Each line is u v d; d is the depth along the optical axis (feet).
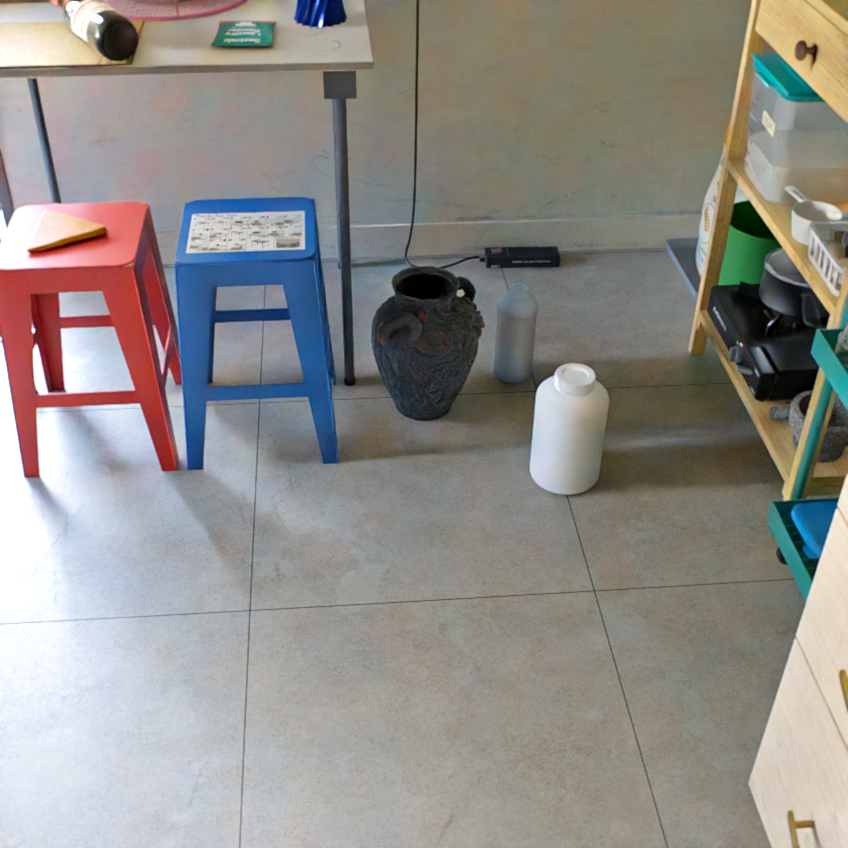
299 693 5.822
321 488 7.118
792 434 6.983
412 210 9.253
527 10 8.368
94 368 8.142
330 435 7.188
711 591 6.442
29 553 6.615
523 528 6.846
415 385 7.335
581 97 8.824
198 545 6.690
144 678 5.886
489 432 7.600
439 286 7.412
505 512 6.960
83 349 8.337
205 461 7.316
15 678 5.871
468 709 5.755
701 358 8.347
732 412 7.816
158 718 5.682
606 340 8.524
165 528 6.804
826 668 4.137
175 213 9.118
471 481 7.191
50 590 6.380
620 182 9.308
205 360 6.795
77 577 6.465
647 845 5.148
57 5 6.792
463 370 7.389
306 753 5.528
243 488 7.108
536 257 9.321
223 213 6.914
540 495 7.091
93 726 5.637
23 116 8.512
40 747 5.531
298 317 6.687
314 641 6.106
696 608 6.335
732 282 8.343
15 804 5.272
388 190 9.165
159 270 7.213
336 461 7.308
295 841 5.143
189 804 5.289
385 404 7.838
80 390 7.924
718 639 6.152
